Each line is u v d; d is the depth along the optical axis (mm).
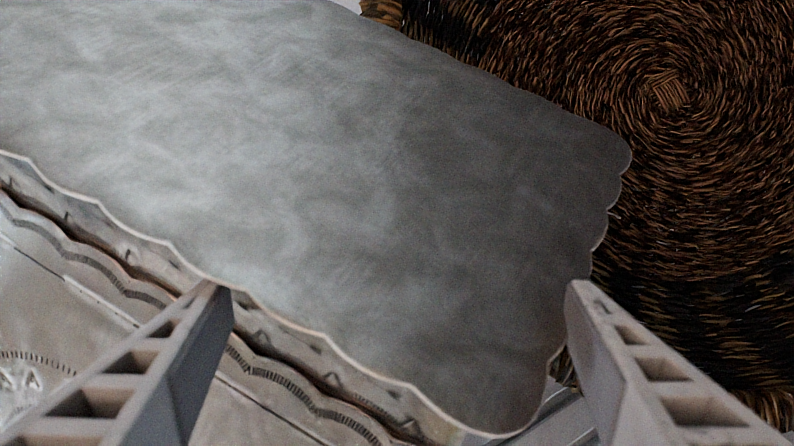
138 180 129
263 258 122
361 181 145
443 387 110
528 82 400
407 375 111
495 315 125
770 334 361
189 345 104
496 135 172
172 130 143
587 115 396
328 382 137
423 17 364
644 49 399
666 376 101
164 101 150
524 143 172
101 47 160
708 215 392
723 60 401
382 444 135
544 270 137
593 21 404
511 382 114
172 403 98
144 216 123
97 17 169
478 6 402
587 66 400
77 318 154
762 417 288
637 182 393
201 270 117
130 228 120
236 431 145
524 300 130
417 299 123
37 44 154
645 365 102
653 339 106
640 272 389
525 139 174
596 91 397
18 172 148
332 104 164
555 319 128
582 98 396
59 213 150
